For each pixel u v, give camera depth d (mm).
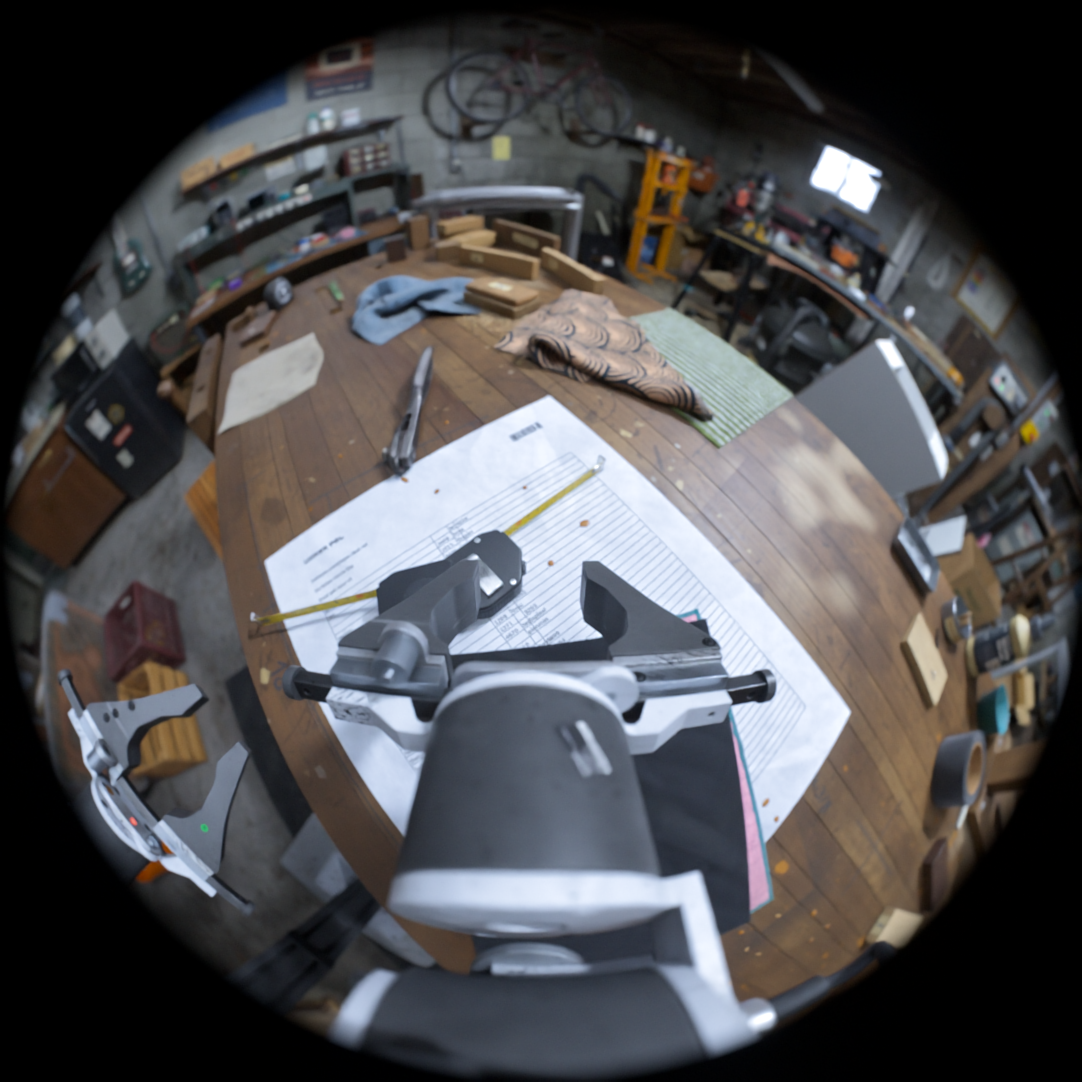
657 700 100
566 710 72
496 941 132
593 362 372
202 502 1223
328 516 279
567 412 353
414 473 305
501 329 433
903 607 270
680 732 214
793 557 290
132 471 1075
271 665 214
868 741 202
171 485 1298
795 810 180
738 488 324
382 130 945
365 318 415
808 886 140
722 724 216
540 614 253
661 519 298
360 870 150
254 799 725
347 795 178
